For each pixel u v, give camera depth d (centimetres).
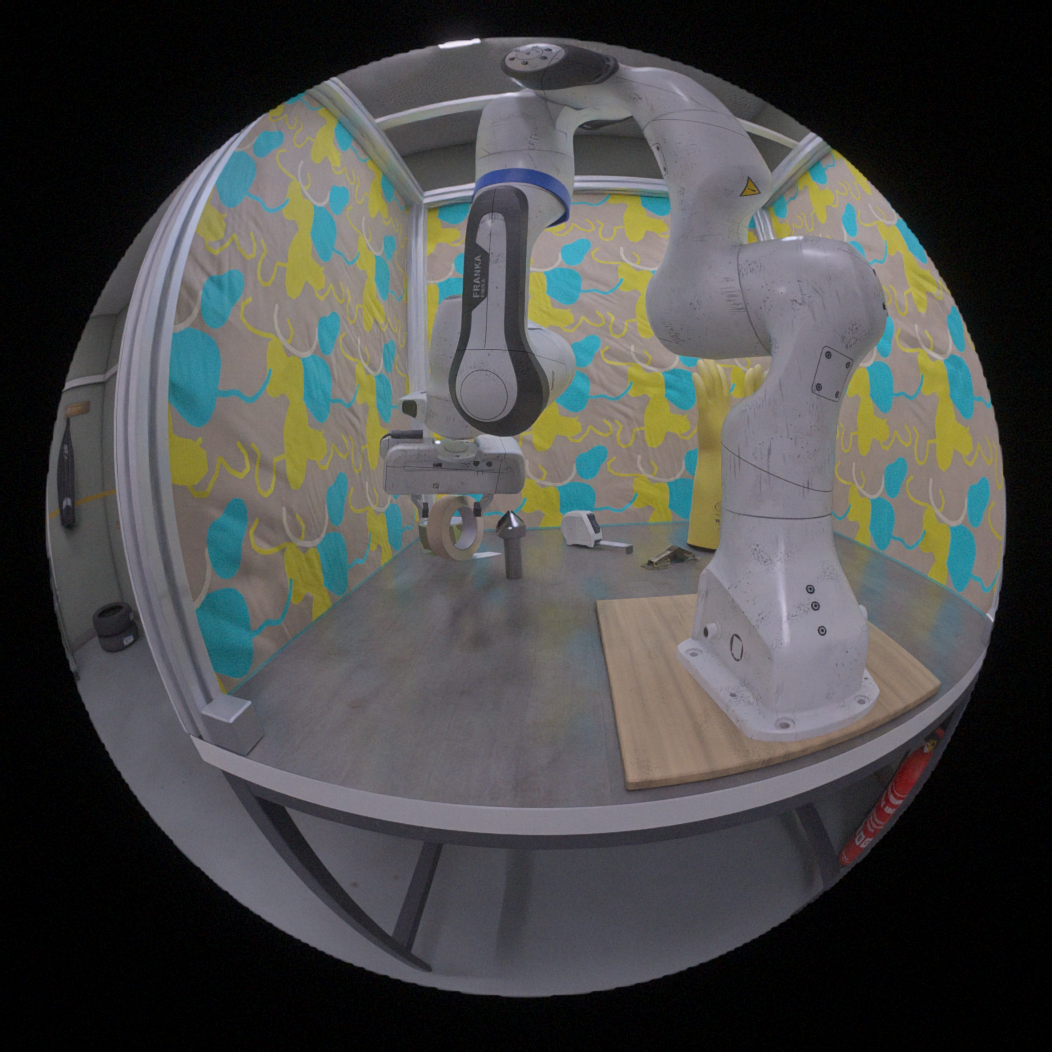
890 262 39.6
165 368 22.9
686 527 95.0
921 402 44.3
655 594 57.8
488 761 27.9
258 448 42.3
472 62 79.5
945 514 40.7
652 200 84.8
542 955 53.0
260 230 35.4
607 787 24.3
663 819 22.7
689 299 32.8
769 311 27.5
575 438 98.5
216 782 99.7
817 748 22.4
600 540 84.2
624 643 42.7
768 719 25.6
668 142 24.6
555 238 89.4
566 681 38.5
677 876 74.9
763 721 25.5
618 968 43.7
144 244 112.8
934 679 22.0
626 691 34.0
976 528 31.2
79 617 158.5
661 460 97.9
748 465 31.9
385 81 82.2
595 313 92.5
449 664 42.7
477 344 38.4
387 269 77.9
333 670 40.8
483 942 58.1
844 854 50.4
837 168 36.8
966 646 23.7
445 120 129.1
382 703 35.3
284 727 30.1
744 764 22.8
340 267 58.0
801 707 24.9
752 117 94.2
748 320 29.8
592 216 87.3
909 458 50.5
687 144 23.4
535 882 80.1
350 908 34.0
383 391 80.1
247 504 40.4
